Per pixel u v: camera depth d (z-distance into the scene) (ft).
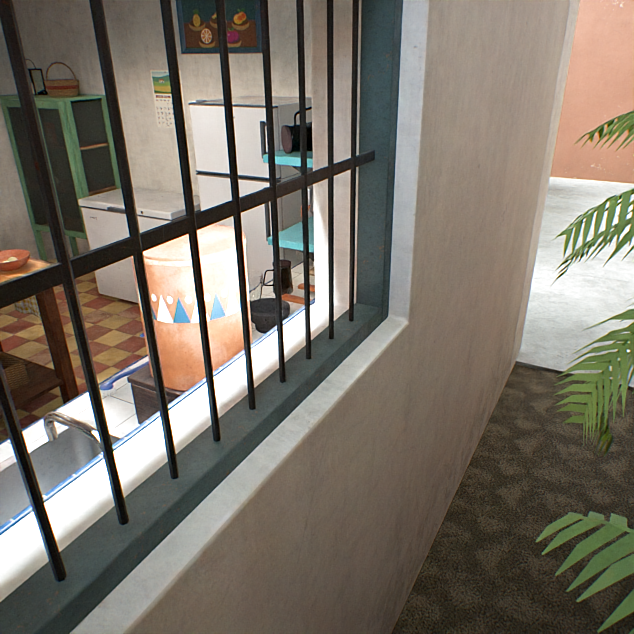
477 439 10.349
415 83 4.180
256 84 12.823
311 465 3.743
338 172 3.901
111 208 13.643
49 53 15.472
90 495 3.088
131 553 2.591
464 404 8.392
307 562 4.042
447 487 8.568
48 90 14.567
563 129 30.827
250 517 3.131
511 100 6.925
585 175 31.216
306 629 4.313
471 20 4.834
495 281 8.577
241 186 11.473
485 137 6.137
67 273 2.105
